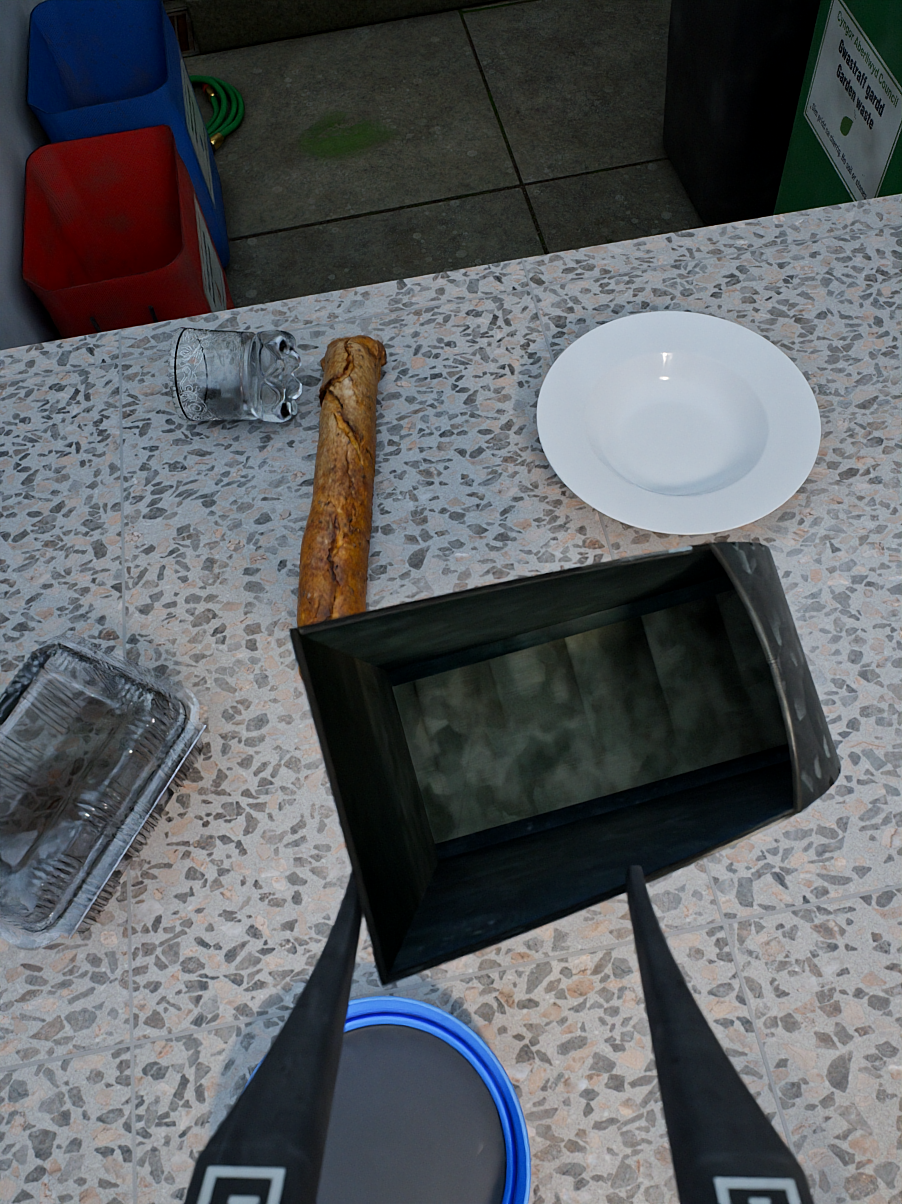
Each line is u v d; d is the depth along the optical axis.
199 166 1.916
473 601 0.269
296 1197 0.161
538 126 2.329
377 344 0.831
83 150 1.688
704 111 1.935
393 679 0.421
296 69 2.487
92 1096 0.587
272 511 0.786
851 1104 0.564
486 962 0.612
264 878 0.645
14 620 0.750
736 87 1.792
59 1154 0.573
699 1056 0.185
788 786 0.338
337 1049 0.198
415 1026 0.588
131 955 0.625
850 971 0.598
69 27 1.930
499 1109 0.563
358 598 0.712
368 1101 0.573
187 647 0.730
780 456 0.741
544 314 0.873
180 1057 0.595
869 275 0.875
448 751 0.417
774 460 0.741
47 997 0.616
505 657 0.421
